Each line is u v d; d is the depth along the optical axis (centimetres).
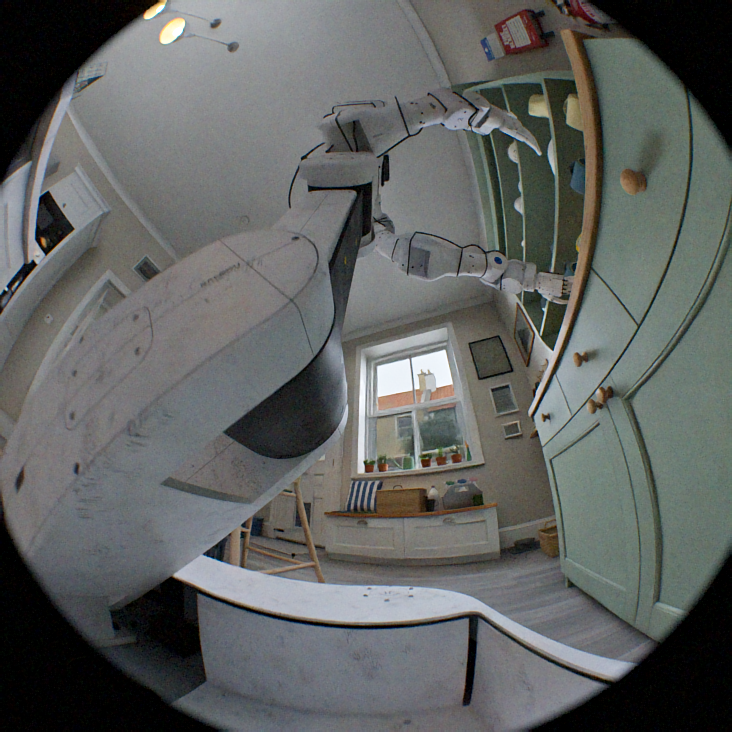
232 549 49.6
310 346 12.1
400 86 118.2
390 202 212.5
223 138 140.0
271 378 10.8
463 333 295.2
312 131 151.2
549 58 23.6
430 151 167.9
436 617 13.2
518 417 208.3
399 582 99.6
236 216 212.1
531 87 38.6
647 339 21.5
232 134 139.1
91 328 9.0
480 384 247.0
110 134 74.3
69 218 62.4
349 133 40.2
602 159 17.3
